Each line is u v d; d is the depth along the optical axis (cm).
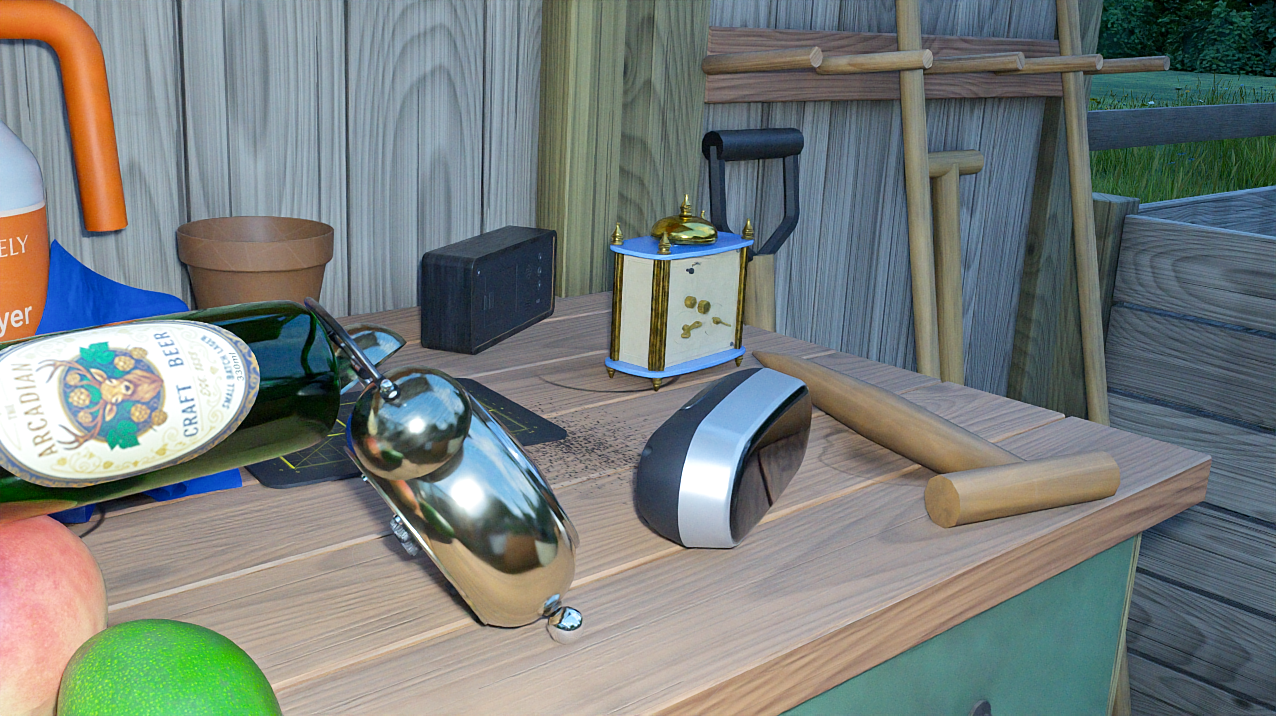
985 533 62.8
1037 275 169.3
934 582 57.2
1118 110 332.6
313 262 82.0
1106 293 177.3
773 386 63.4
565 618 49.3
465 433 44.0
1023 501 63.8
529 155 108.0
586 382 84.7
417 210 101.6
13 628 38.4
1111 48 4463.0
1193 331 170.6
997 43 149.9
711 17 120.5
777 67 111.6
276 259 80.0
